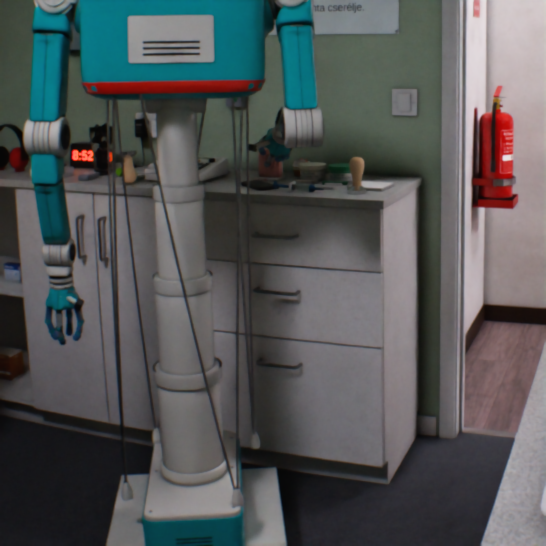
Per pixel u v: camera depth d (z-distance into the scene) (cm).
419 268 279.0
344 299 239.3
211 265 249.3
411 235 267.1
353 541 217.8
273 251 243.5
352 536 220.3
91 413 267.9
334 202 235.8
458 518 229.8
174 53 183.9
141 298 257.3
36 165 185.1
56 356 269.0
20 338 325.8
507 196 367.7
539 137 393.9
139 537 193.0
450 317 276.7
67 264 195.3
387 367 243.9
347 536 220.3
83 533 215.1
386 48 274.1
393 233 246.4
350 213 236.0
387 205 235.7
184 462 199.3
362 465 251.2
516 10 390.5
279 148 229.0
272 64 284.9
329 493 243.8
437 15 268.6
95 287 261.5
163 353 198.8
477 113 374.5
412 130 274.7
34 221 265.3
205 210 247.9
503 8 391.9
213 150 294.2
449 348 277.9
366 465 250.8
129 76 182.7
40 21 184.6
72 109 308.1
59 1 185.9
